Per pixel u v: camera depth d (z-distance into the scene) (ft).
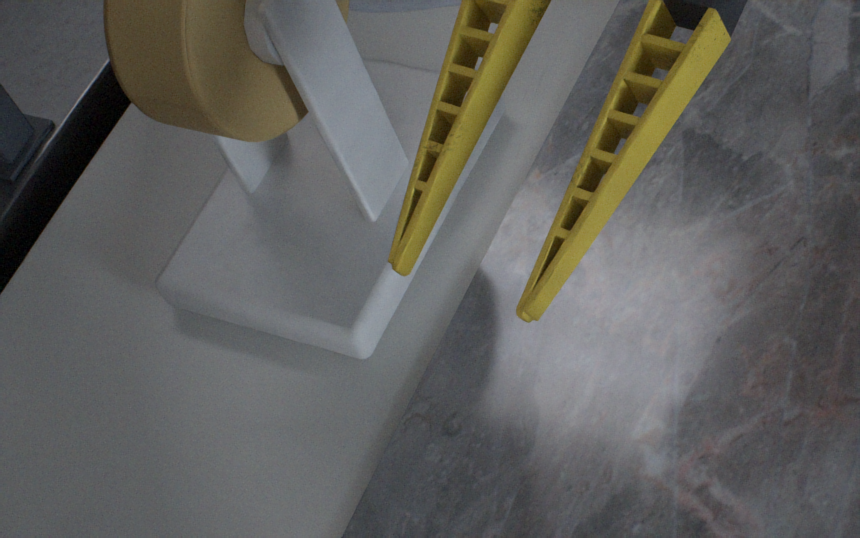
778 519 1.758
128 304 2.076
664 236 2.023
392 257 1.410
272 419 1.931
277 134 1.814
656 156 2.108
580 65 2.242
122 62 1.655
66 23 2.463
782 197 2.039
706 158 2.095
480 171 2.141
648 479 1.809
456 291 2.019
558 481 1.821
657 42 1.399
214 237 2.035
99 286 2.102
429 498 1.827
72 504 1.888
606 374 1.904
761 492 1.781
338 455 1.888
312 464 1.884
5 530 1.876
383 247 1.987
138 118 2.298
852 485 1.773
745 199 2.044
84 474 1.914
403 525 1.809
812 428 1.824
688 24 1.456
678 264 1.993
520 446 1.856
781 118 2.122
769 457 1.808
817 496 1.770
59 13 2.482
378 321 1.950
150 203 2.186
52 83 2.376
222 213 2.059
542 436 1.861
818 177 2.052
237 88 1.709
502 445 1.860
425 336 1.981
